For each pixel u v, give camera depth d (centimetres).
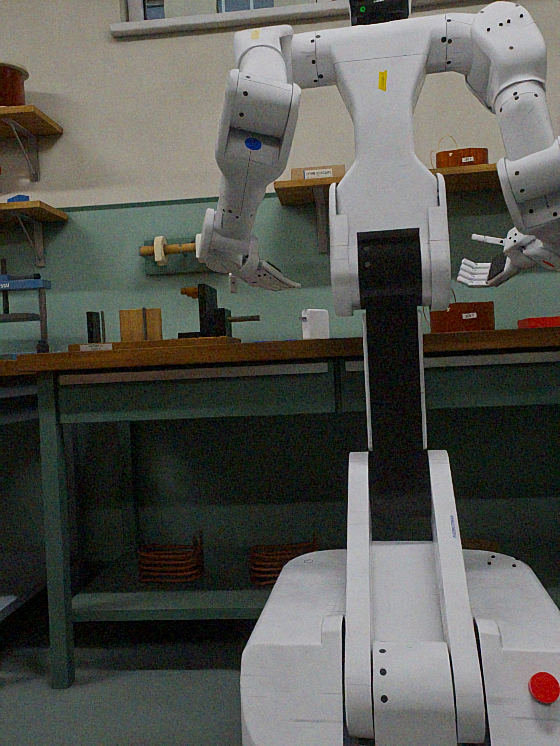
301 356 163.9
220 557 221.6
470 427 228.2
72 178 240.4
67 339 242.1
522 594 121.9
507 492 227.5
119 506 241.6
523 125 121.9
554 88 222.8
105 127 238.7
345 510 233.3
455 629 103.2
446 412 228.9
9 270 243.6
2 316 219.0
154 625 214.6
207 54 234.3
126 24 232.9
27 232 242.6
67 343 242.1
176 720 157.8
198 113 235.2
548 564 199.6
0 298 244.3
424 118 227.3
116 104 238.1
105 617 180.1
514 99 122.5
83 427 242.3
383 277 126.6
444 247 124.1
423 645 102.9
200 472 238.3
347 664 101.0
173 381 171.7
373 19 137.3
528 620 110.4
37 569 219.6
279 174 118.0
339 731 99.0
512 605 116.9
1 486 246.0
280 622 114.0
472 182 214.4
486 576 132.1
